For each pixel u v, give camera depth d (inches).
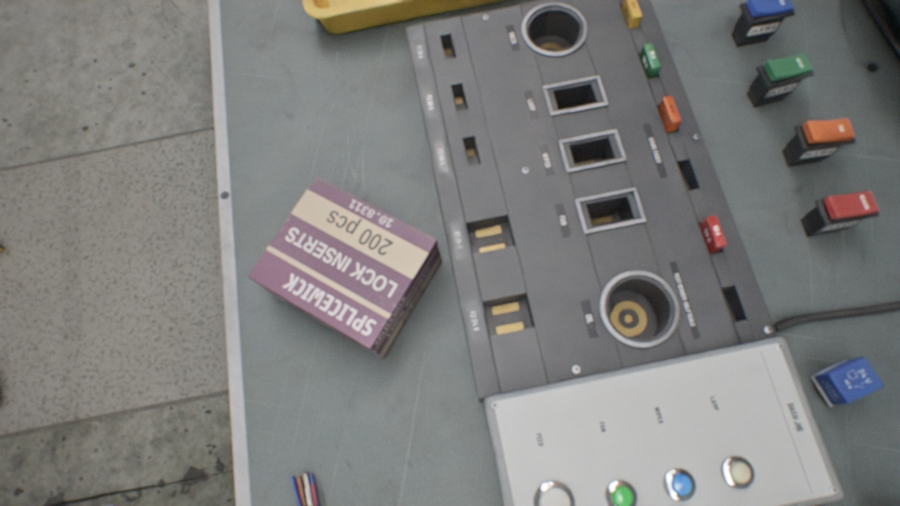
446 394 19.31
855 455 17.92
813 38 22.92
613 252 18.65
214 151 64.11
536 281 18.50
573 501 15.75
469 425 18.94
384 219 18.90
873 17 22.83
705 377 16.75
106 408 55.54
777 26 22.10
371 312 17.92
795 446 16.00
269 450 19.06
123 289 59.44
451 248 19.03
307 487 18.25
